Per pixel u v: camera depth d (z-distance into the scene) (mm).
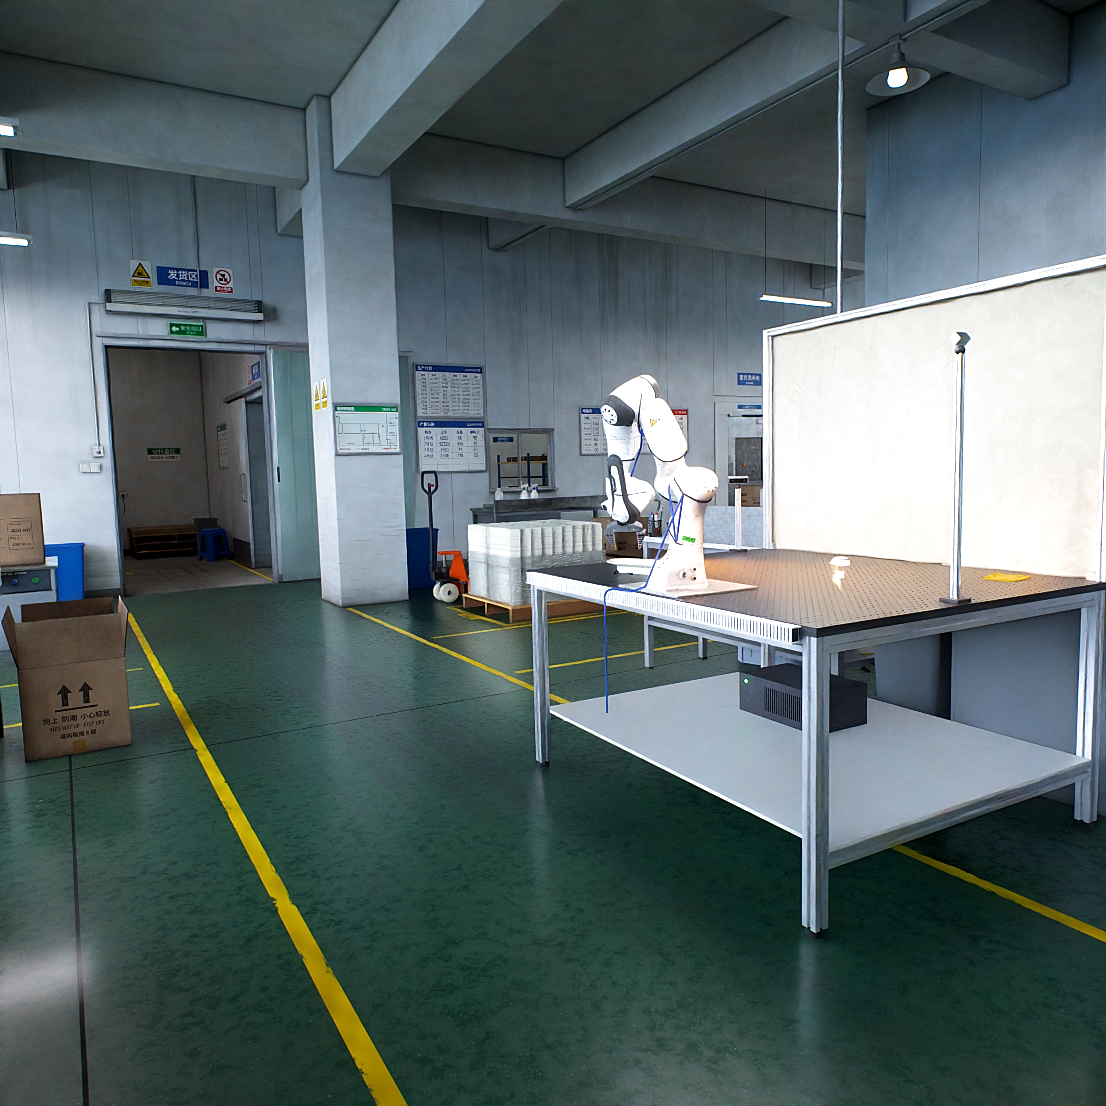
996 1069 1672
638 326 11811
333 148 7344
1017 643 3043
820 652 2073
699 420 12488
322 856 2682
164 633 6622
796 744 2926
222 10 5918
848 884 2417
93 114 6729
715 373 12582
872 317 3419
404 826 2893
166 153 7013
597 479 11637
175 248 8760
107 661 3788
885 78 5671
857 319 3493
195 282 8876
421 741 3801
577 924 2243
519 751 3632
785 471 3899
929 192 7373
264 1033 1838
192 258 8849
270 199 9204
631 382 2683
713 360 12547
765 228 10108
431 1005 1919
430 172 8190
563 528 6972
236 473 11527
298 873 2572
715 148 8747
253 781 3358
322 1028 1849
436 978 2021
